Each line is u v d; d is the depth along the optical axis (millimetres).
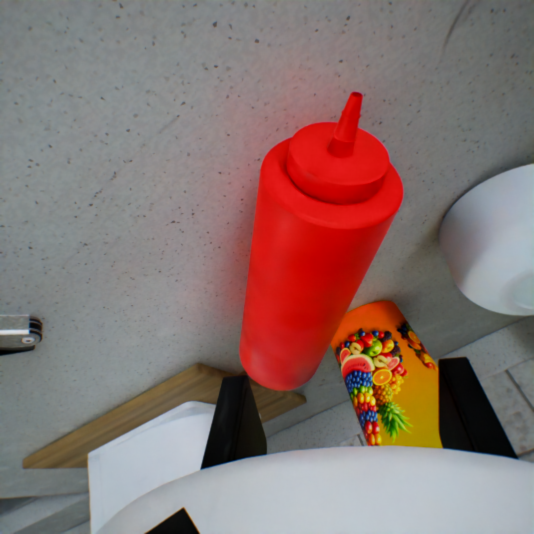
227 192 186
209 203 188
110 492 361
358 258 156
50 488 478
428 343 464
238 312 277
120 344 265
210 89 144
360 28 142
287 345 211
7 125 133
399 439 269
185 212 188
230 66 140
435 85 172
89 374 285
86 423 354
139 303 235
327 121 171
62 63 124
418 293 342
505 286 225
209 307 261
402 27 147
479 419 55
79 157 150
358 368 307
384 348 302
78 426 354
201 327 279
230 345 315
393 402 281
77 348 253
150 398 329
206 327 281
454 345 503
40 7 111
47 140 141
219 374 337
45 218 168
